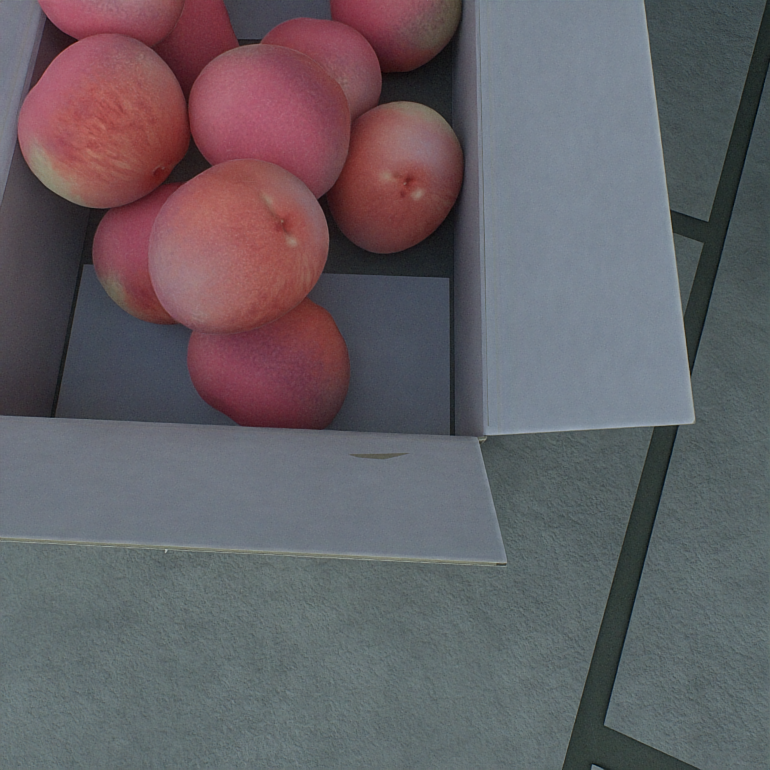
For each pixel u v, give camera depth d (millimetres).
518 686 375
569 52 357
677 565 395
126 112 348
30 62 391
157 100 356
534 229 336
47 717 374
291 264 321
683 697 373
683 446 417
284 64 367
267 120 358
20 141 367
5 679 381
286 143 362
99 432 312
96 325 449
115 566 400
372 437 314
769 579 392
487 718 371
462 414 392
